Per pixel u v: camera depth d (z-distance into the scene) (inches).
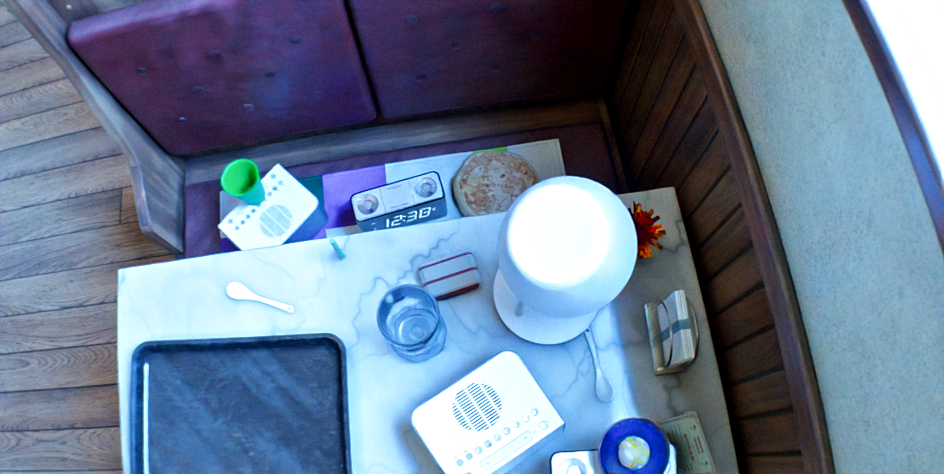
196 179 62.06
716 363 43.22
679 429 38.07
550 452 39.49
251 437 41.82
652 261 45.83
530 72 54.29
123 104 48.06
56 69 88.38
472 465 37.58
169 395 42.78
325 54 47.37
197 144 56.07
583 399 42.63
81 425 70.04
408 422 42.29
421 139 63.02
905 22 20.15
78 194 80.80
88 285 76.30
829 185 28.00
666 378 42.96
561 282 31.44
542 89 57.21
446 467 37.56
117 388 71.74
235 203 59.56
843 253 27.49
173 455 41.30
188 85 47.48
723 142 37.74
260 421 42.21
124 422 42.15
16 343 73.54
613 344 43.86
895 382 23.94
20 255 77.83
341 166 60.68
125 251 77.84
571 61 53.27
